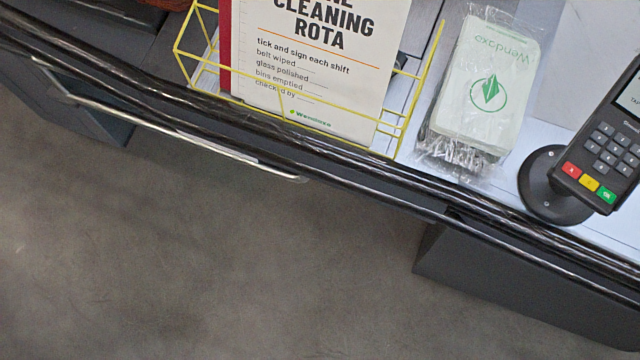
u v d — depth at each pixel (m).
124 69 0.873
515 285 1.281
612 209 0.632
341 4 0.691
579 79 0.895
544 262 0.884
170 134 1.259
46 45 0.946
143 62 0.905
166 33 0.919
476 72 0.804
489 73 0.805
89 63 0.886
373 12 0.684
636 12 0.928
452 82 0.799
